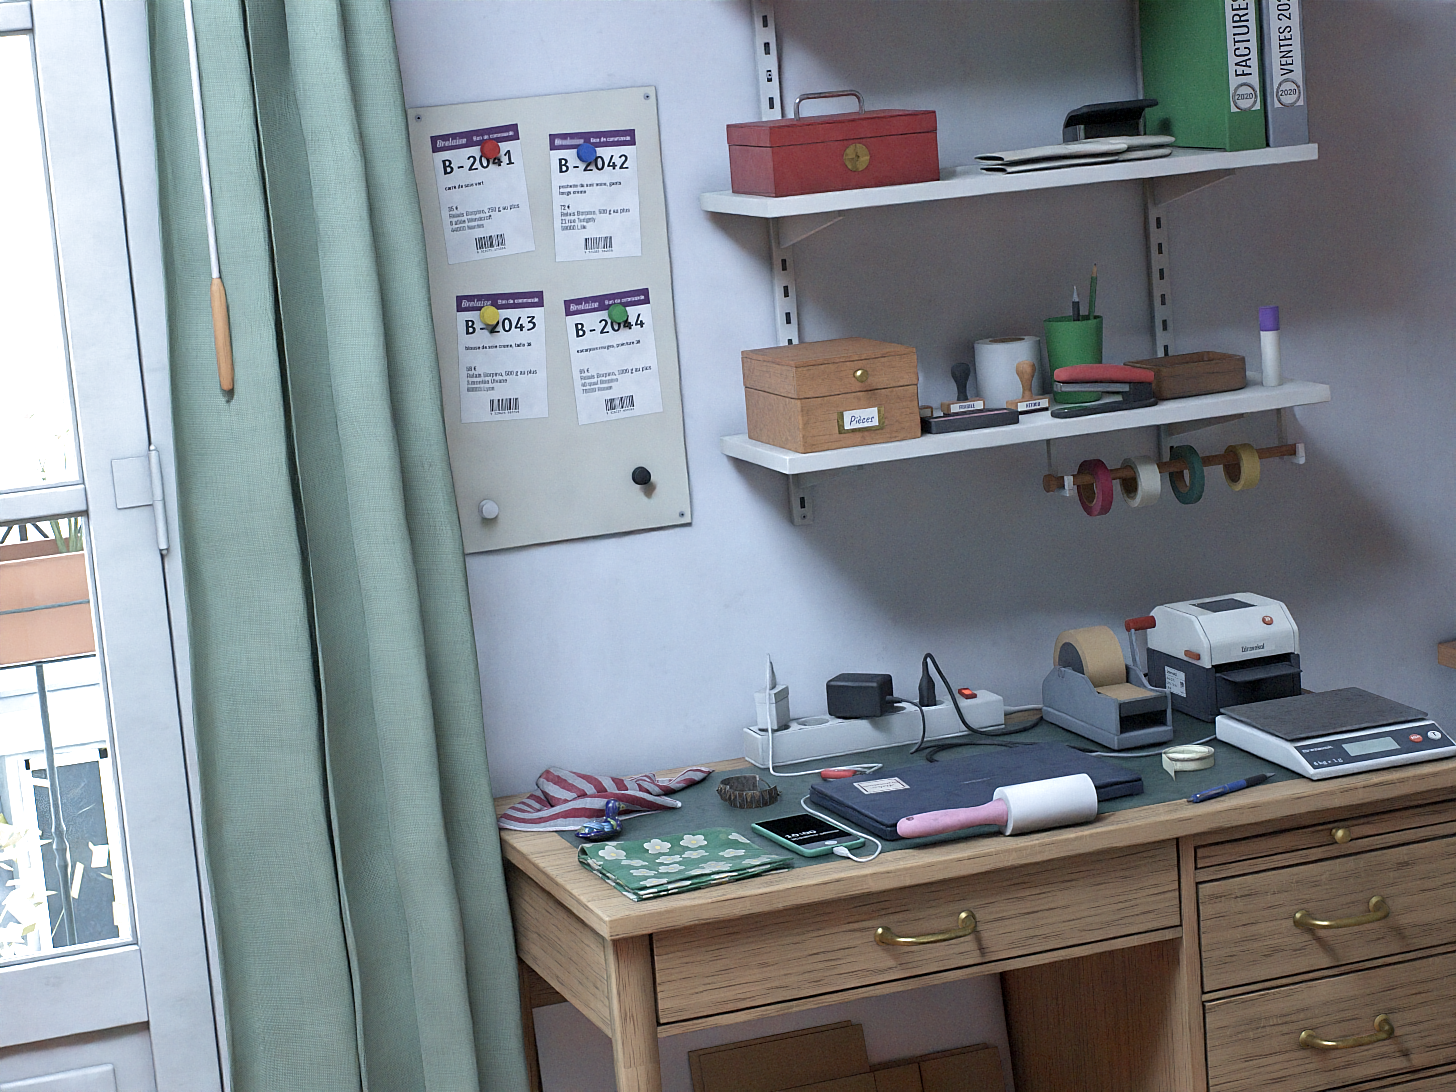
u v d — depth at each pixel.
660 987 3.336
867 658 3.980
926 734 3.915
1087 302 4.017
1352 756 3.606
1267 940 3.576
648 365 3.826
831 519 3.939
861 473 3.944
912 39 3.891
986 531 4.012
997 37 3.929
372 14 3.425
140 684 3.683
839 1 3.853
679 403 3.846
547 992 3.848
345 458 3.478
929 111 3.672
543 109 3.741
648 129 3.788
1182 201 4.043
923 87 3.905
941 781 3.627
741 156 3.718
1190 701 3.918
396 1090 3.627
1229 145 3.786
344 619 3.544
